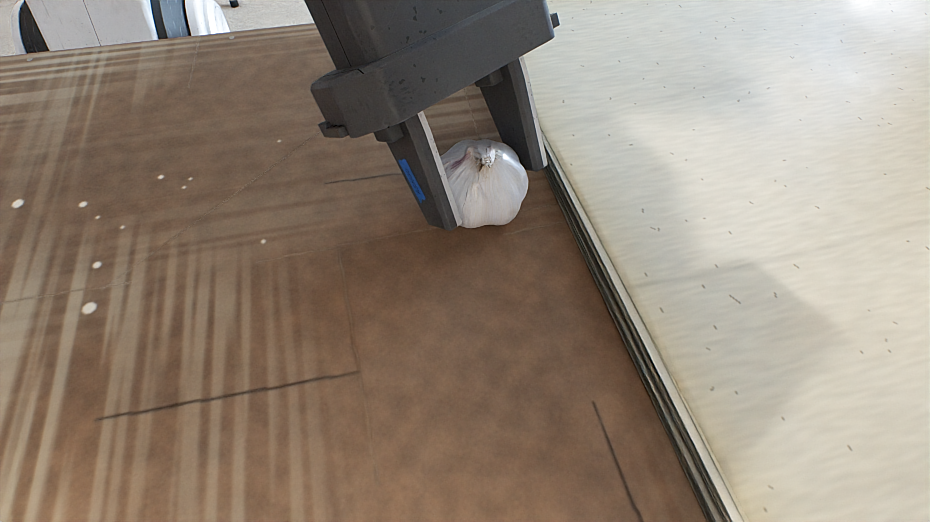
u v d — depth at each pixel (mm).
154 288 255
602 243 249
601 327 248
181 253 267
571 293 258
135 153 308
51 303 249
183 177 298
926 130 301
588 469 211
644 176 275
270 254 268
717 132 296
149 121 324
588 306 254
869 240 253
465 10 213
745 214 261
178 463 209
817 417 202
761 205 265
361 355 237
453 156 258
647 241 250
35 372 229
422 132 224
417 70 204
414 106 207
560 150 285
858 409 205
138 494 202
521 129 263
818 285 238
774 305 231
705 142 291
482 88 269
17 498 200
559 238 278
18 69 351
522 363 236
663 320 225
